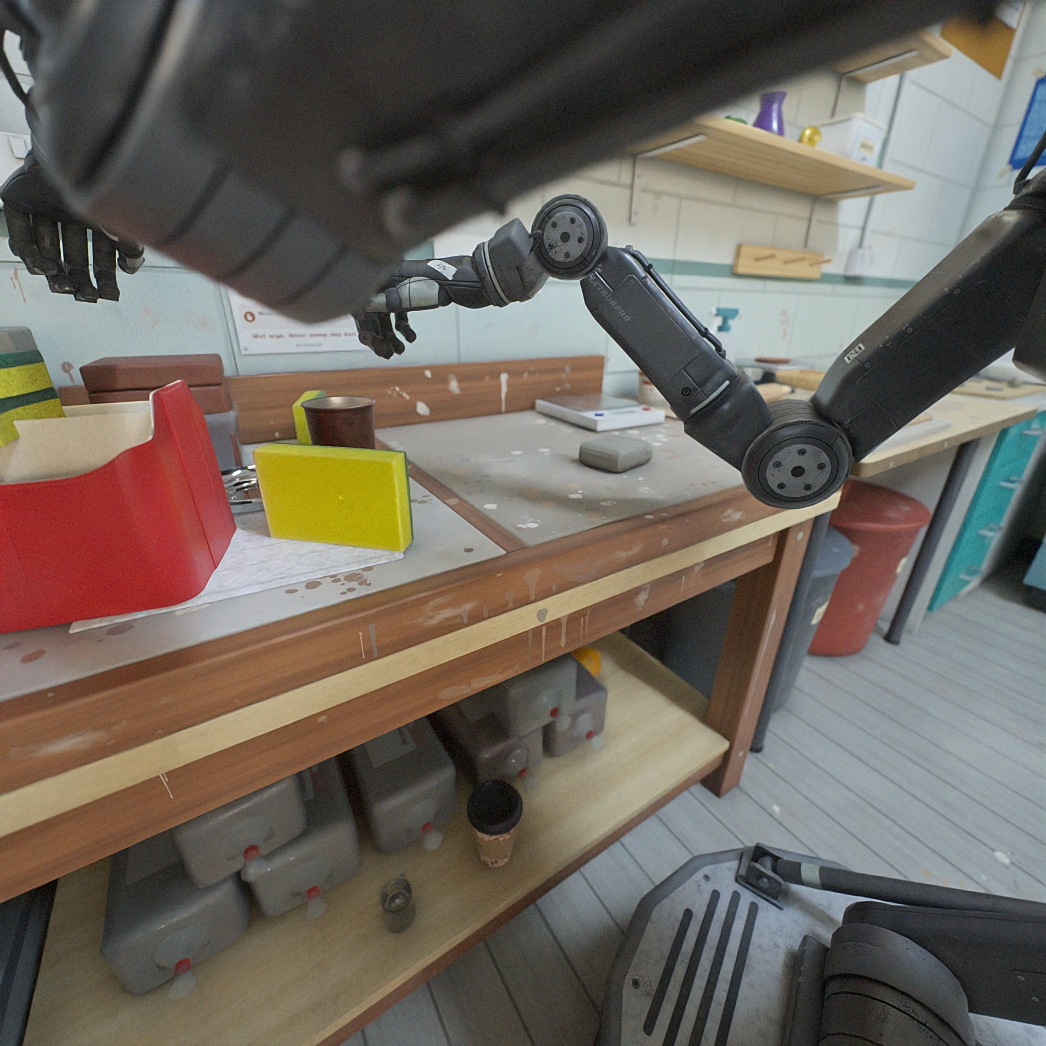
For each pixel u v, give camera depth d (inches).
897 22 2.71
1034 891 33.57
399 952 25.15
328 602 14.90
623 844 36.43
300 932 25.91
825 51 2.90
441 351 37.32
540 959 29.93
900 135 59.58
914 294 15.52
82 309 25.74
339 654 14.55
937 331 14.58
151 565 13.65
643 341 17.25
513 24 3.18
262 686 13.55
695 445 32.19
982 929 17.75
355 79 3.62
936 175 67.26
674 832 37.29
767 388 45.37
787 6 2.93
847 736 45.79
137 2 3.81
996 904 18.57
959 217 75.08
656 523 20.86
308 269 5.75
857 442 16.68
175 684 12.24
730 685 36.36
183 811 15.02
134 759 12.33
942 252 75.97
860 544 49.17
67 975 24.09
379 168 4.14
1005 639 59.46
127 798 13.93
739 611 34.28
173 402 14.60
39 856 13.17
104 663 12.28
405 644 15.76
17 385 13.09
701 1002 20.68
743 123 38.22
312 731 16.59
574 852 29.90
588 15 3.09
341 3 3.13
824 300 62.87
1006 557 76.38
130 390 22.65
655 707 40.79
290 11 3.26
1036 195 13.16
